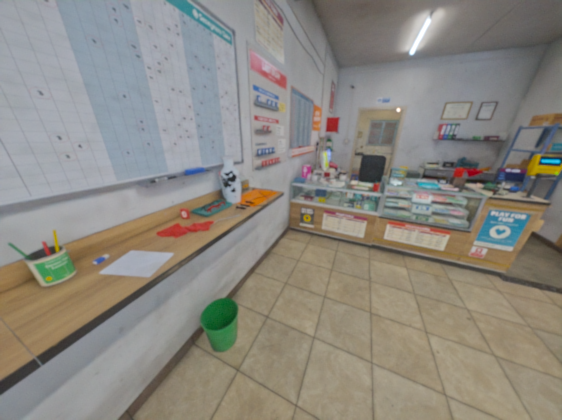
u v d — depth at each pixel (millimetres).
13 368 350
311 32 2396
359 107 4527
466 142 3970
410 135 4320
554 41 3032
